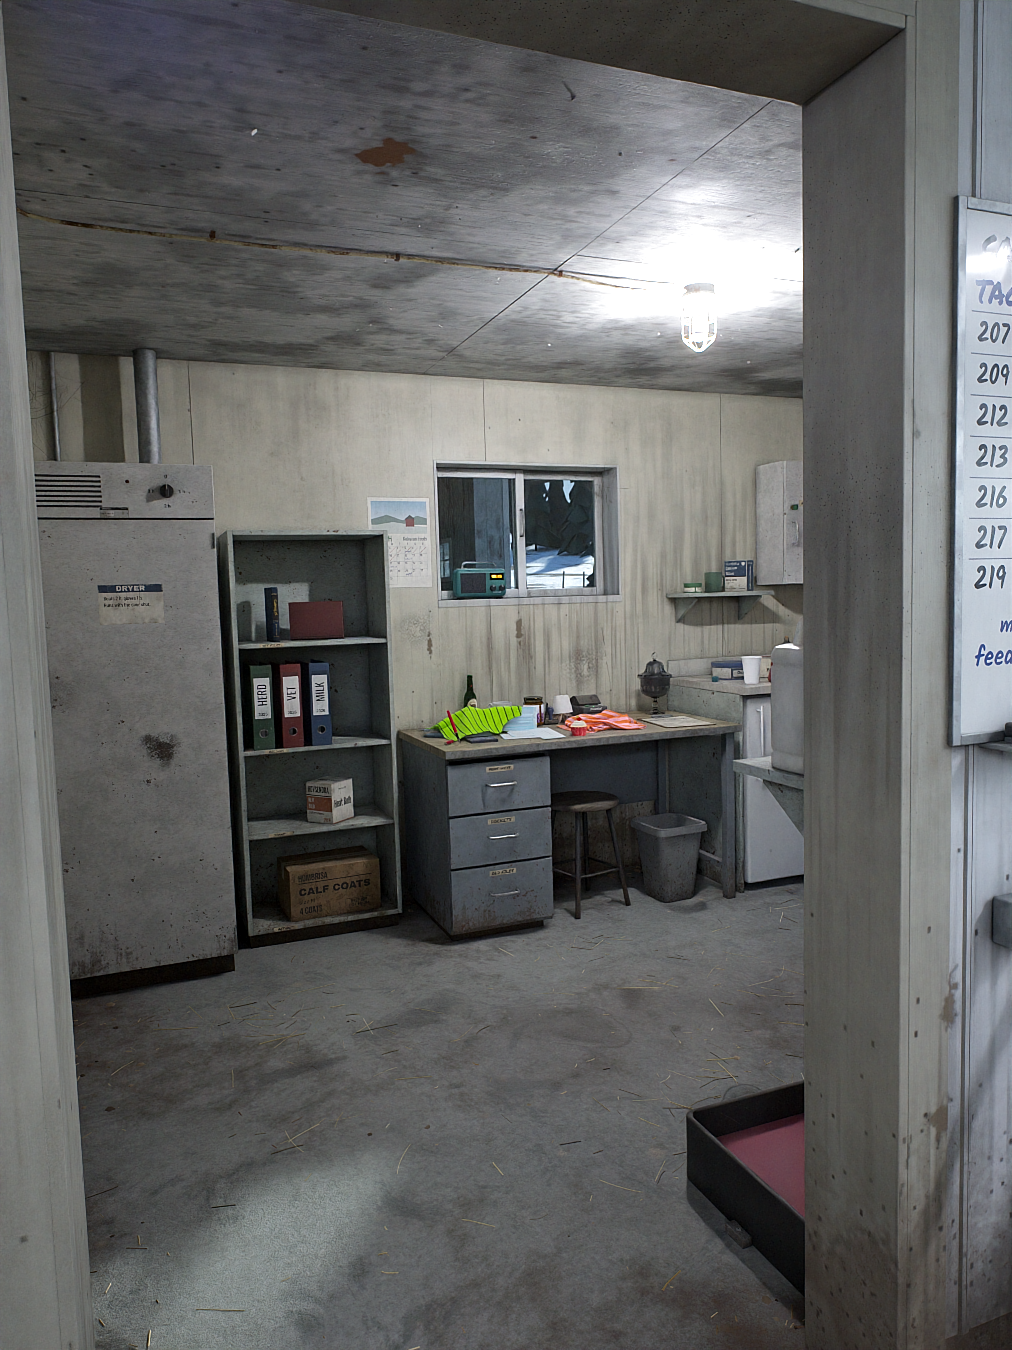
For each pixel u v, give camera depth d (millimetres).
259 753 3558
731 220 2430
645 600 4492
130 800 3173
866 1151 1461
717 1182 2004
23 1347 965
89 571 3079
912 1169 1409
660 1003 3031
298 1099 2510
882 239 1325
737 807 4090
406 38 1599
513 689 4271
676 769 4532
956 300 1319
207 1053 2782
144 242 2463
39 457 3502
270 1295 1803
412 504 4037
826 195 1422
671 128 1938
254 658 3830
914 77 1275
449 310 3125
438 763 3603
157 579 3157
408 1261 1884
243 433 3763
